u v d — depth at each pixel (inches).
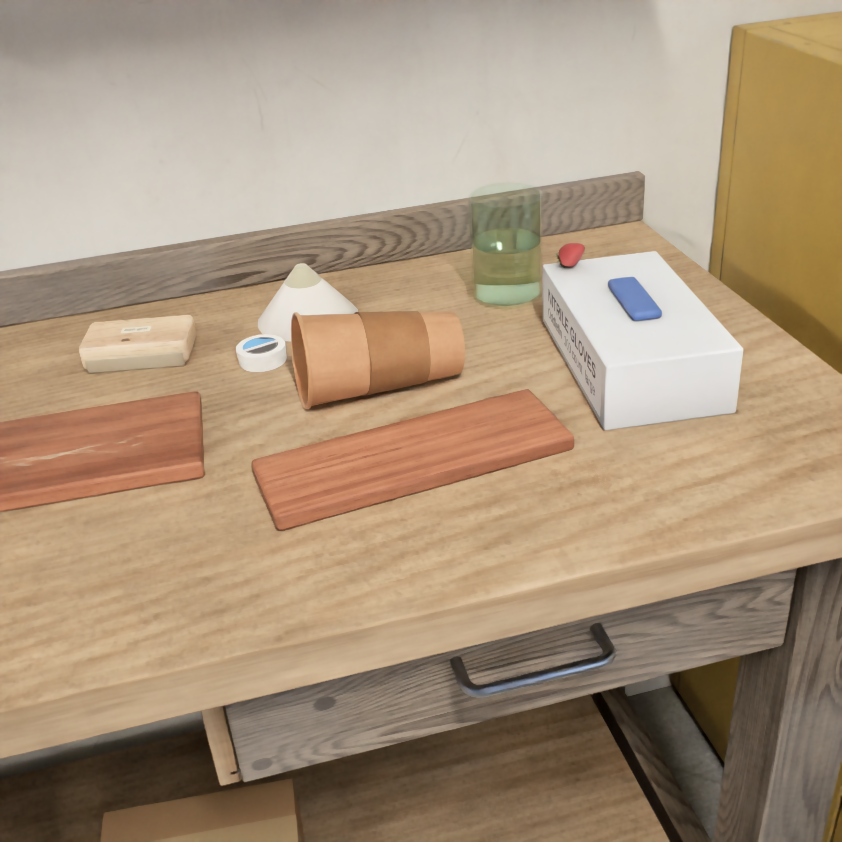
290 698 30.75
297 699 30.84
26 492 32.62
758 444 33.17
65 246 44.54
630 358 33.40
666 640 33.79
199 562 29.97
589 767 54.96
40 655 27.10
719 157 50.53
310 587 28.69
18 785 56.53
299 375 38.07
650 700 69.70
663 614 33.10
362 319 36.06
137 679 26.19
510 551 29.43
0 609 28.79
